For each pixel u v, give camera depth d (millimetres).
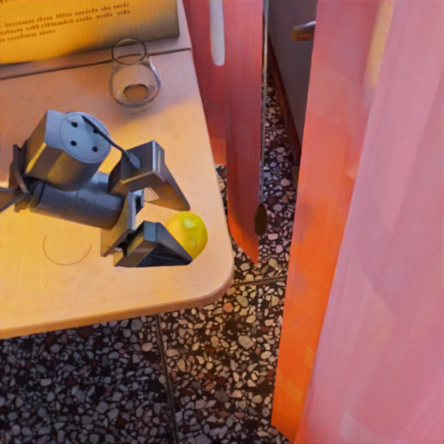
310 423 845
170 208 1031
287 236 1948
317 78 774
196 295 1047
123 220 915
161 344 1820
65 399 1760
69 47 1230
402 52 388
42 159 836
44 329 1045
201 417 1737
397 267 481
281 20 1960
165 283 1056
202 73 1777
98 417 1740
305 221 985
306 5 1658
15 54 1219
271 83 2175
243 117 1452
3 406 1754
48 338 1831
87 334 1834
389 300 513
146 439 1715
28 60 1236
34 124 1183
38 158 834
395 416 640
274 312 1853
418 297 483
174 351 1812
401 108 403
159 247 970
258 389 1765
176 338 1827
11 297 1050
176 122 1179
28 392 1769
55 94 1209
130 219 908
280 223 1966
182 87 1210
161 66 1231
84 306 1042
